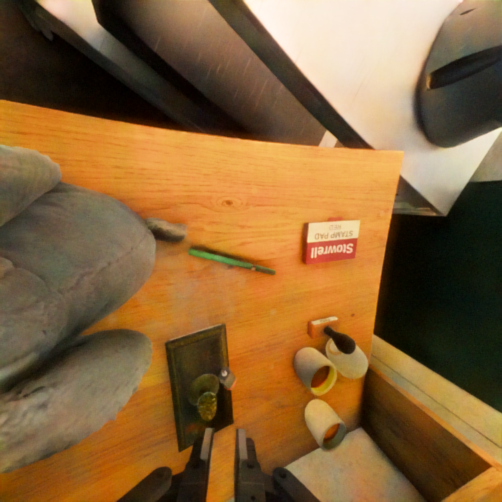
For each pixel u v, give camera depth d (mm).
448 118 476
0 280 117
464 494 338
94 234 176
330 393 509
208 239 321
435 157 545
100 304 168
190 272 322
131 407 334
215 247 328
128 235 202
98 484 341
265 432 454
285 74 400
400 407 480
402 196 605
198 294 334
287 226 370
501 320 624
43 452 111
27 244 142
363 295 483
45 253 144
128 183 269
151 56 698
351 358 422
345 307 470
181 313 331
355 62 411
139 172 271
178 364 306
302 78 388
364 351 525
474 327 669
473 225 646
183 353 305
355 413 559
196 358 314
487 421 618
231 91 767
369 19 403
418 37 449
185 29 689
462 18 442
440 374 756
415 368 764
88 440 321
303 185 364
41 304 126
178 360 304
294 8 353
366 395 549
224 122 837
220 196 314
